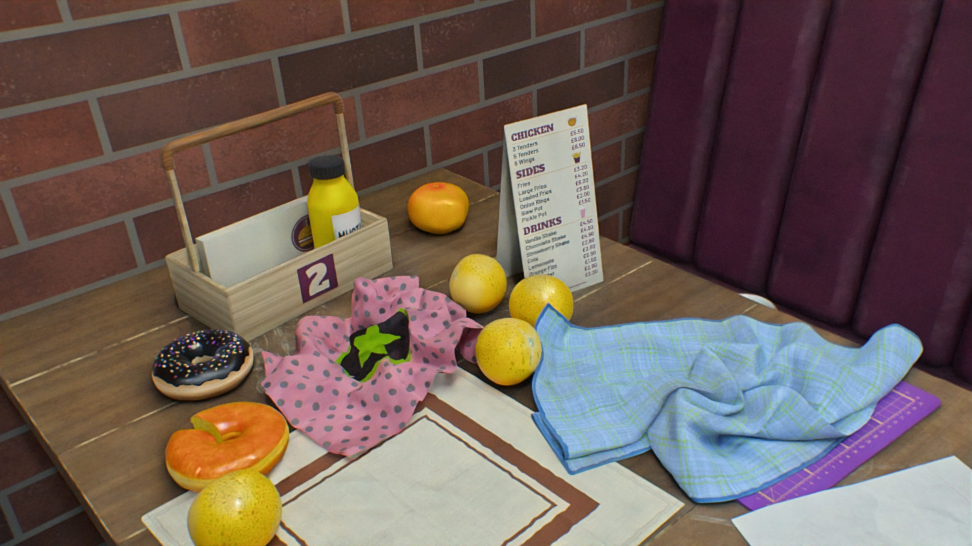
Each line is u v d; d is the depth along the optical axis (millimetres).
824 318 1437
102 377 908
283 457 783
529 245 963
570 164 964
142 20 1004
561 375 866
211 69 1074
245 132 1131
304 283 981
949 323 1294
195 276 948
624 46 1550
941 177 1252
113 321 1002
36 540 1149
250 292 932
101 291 1064
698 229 1595
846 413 776
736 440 760
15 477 1100
